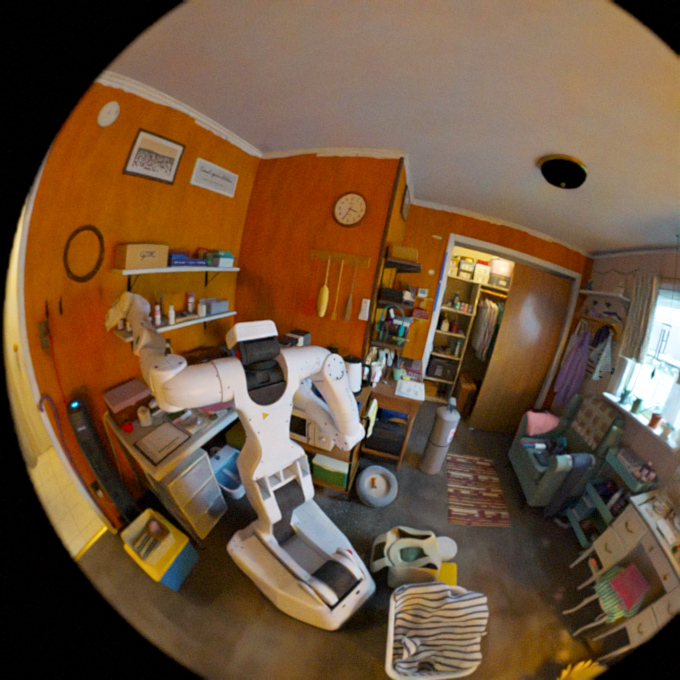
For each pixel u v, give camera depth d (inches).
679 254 32.44
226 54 10.59
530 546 42.18
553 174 34.24
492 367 96.04
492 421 101.54
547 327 89.59
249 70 16.48
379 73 21.57
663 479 25.95
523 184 48.65
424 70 19.93
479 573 35.66
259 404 20.00
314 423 50.28
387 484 62.75
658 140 11.07
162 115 15.44
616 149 19.96
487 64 15.83
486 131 32.43
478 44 12.54
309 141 45.57
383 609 25.81
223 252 46.85
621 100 9.97
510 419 100.43
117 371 24.32
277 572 21.53
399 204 61.27
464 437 96.16
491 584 32.03
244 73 16.82
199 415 34.43
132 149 13.62
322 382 27.31
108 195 13.70
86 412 12.37
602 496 41.06
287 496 22.60
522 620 19.83
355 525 47.49
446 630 18.80
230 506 40.10
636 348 48.56
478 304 111.10
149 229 26.91
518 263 85.63
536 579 30.89
